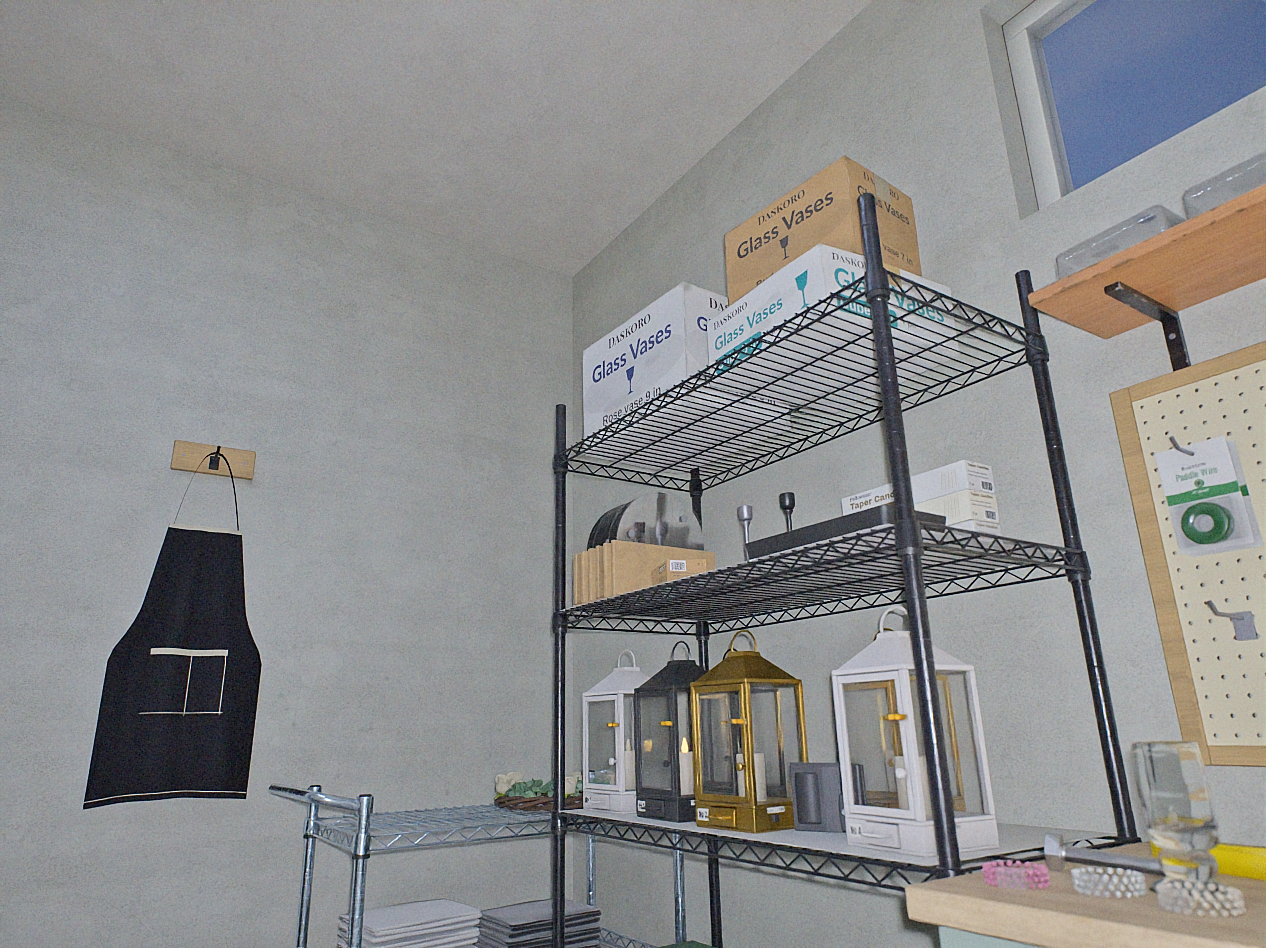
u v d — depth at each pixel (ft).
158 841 6.271
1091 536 4.283
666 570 5.223
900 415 3.651
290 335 7.880
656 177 8.243
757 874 5.945
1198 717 3.673
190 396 7.235
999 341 4.911
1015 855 4.374
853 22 6.419
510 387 9.114
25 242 6.833
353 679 7.374
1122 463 4.205
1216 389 3.817
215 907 6.362
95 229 7.160
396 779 7.354
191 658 6.599
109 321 7.031
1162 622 3.853
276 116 7.325
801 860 5.616
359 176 8.136
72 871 5.943
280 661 7.078
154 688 6.338
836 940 5.272
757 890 5.922
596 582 5.774
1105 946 2.240
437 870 7.345
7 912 5.692
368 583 7.673
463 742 7.779
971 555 4.281
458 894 7.391
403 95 7.114
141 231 7.370
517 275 9.573
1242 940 2.025
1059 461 4.362
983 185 5.171
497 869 7.644
